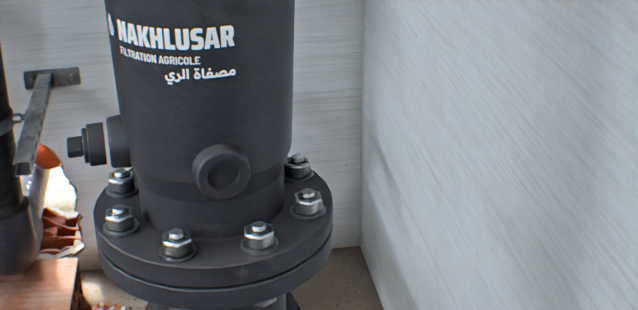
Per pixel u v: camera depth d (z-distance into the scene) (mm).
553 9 996
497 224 1247
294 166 893
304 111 2110
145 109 758
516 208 1168
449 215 1478
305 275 822
